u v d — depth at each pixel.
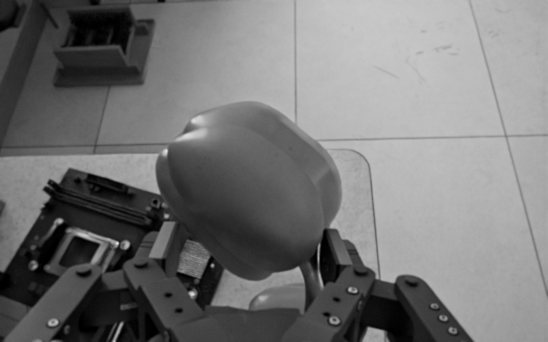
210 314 0.142
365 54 1.608
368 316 0.170
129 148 1.480
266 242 0.181
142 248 0.187
